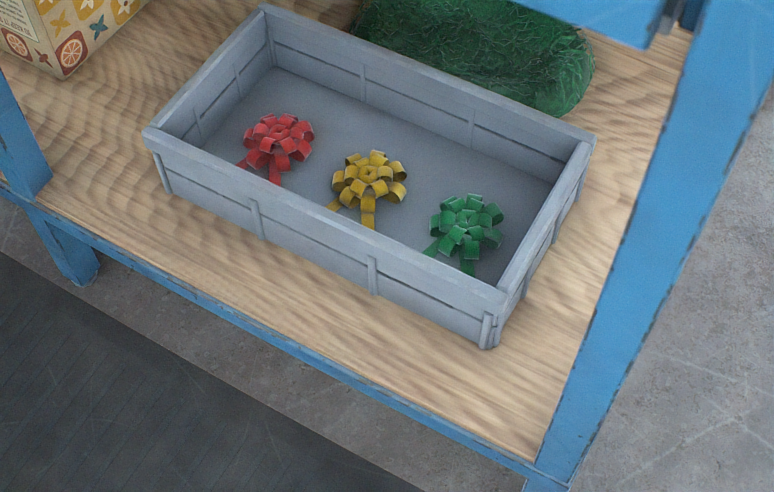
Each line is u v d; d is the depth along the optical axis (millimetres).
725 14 341
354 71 989
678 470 1009
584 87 1039
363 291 901
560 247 926
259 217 897
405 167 975
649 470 1010
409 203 950
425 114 983
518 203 949
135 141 1008
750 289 1135
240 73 998
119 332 1110
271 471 1011
